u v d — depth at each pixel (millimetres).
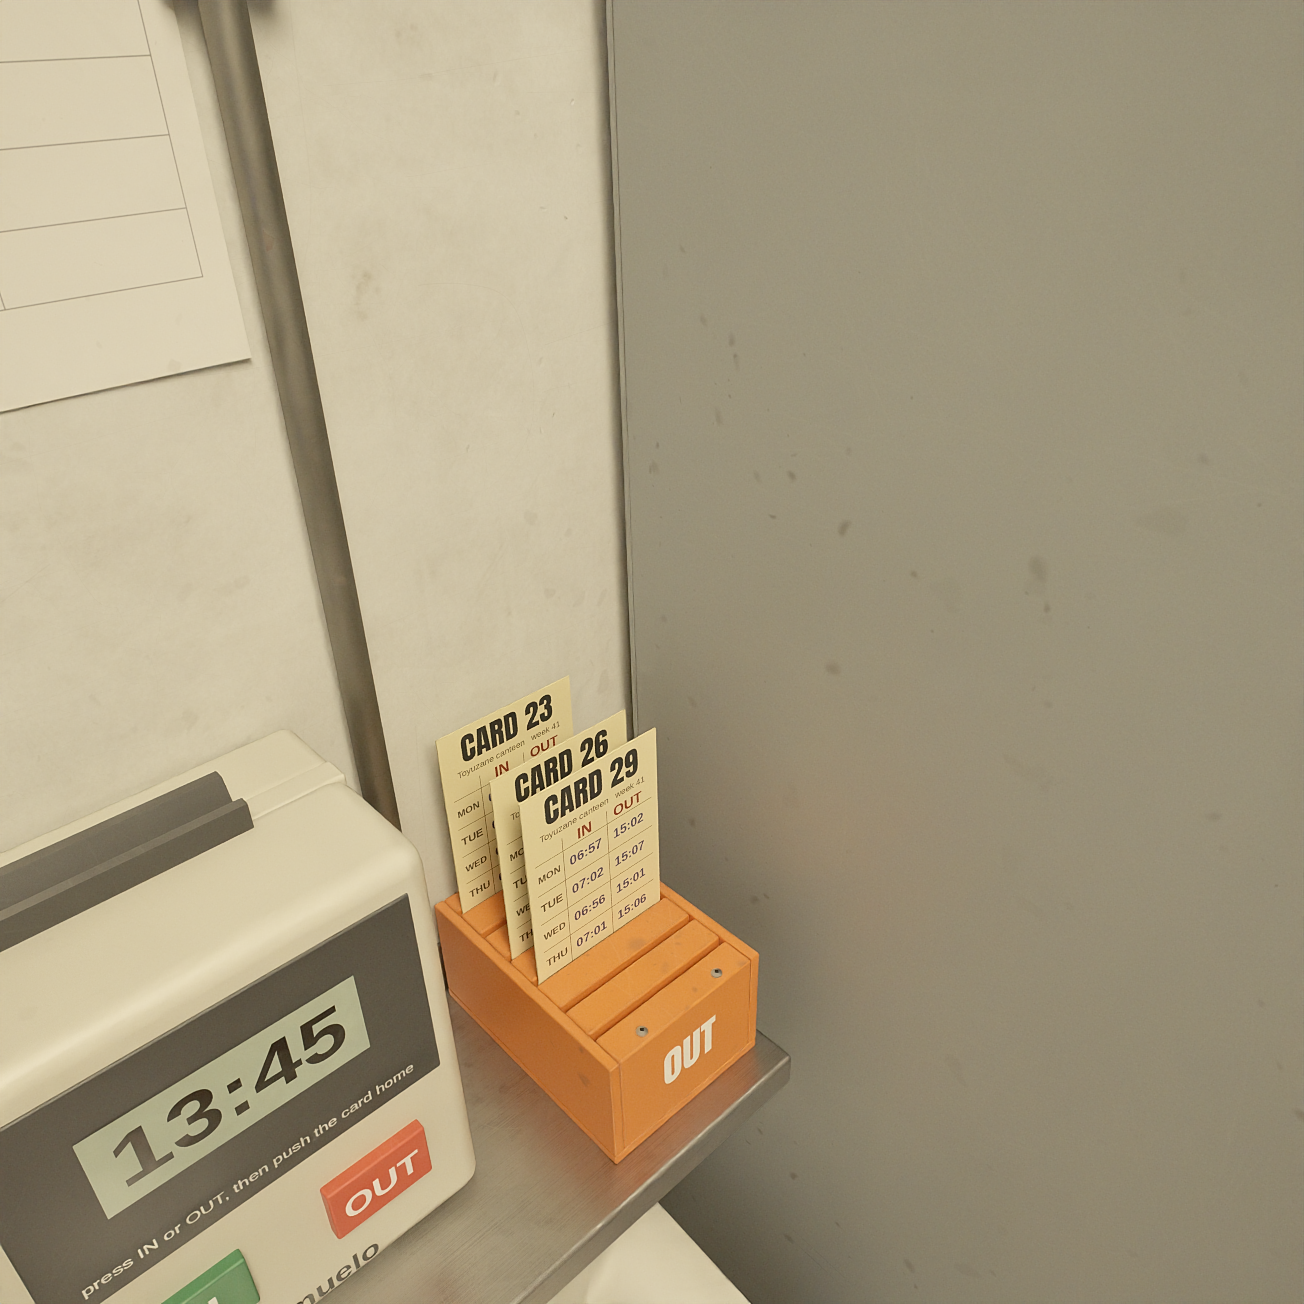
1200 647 347
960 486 393
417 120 413
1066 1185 490
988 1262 556
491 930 556
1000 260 349
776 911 581
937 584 417
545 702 549
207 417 399
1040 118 323
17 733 394
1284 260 289
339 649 459
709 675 547
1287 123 278
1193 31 285
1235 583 331
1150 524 345
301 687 472
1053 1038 462
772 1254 737
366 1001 405
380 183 412
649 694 594
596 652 596
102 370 367
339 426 438
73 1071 330
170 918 370
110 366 368
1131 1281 482
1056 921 436
